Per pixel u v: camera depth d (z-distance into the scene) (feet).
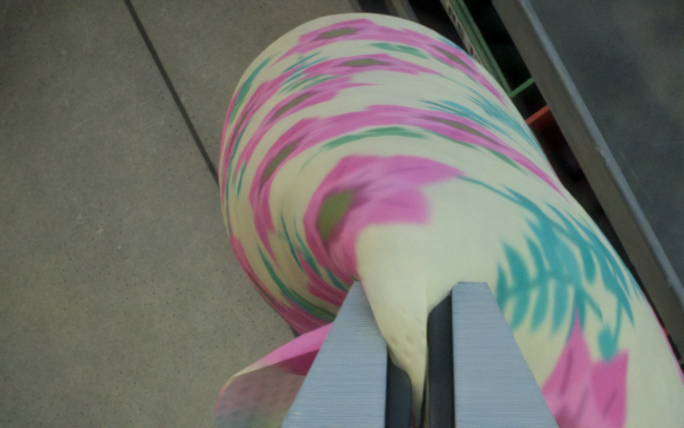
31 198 4.484
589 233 0.619
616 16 1.675
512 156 0.664
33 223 4.479
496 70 2.552
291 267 0.672
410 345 0.362
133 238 4.466
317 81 0.943
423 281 0.379
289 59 1.154
